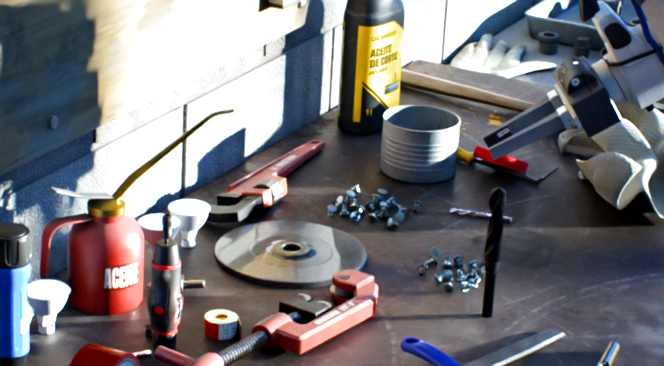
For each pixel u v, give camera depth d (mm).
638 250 2303
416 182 2466
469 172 2518
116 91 2160
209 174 2442
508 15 3300
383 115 2487
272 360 1981
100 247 2030
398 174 2471
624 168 2354
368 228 2323
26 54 1984
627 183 2342
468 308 2124
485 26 3212
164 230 1946
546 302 2150
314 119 2687
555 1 3331
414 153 2452
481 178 2499
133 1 2151
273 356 1990
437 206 2401
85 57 2087
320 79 2676
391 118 2519
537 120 2216
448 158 2469
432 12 2991
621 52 2136
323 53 2667
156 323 1974
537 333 2074
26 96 2001
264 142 2562
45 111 2039
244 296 2123
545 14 3294
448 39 3076
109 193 2233
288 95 2597
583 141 2572
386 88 2627
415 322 2084
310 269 2182
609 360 1997
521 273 2221
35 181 2090
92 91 2115
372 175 2489
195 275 2168
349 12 2575
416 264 2229
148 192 2315
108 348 1810
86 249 2033
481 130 2673
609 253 2290
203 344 2007
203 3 2295
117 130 2218
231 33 2374
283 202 2386
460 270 2187
